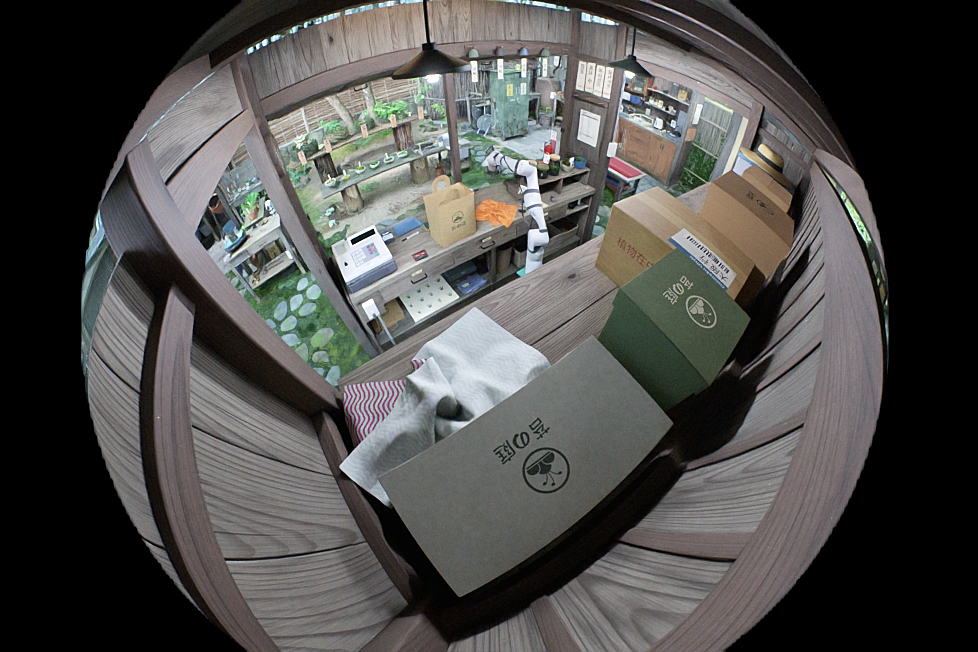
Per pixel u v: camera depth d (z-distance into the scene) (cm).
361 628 16.1
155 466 7.2
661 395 37.0
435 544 25.7
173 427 10.8
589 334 55.9
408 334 230.6
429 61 54.5
